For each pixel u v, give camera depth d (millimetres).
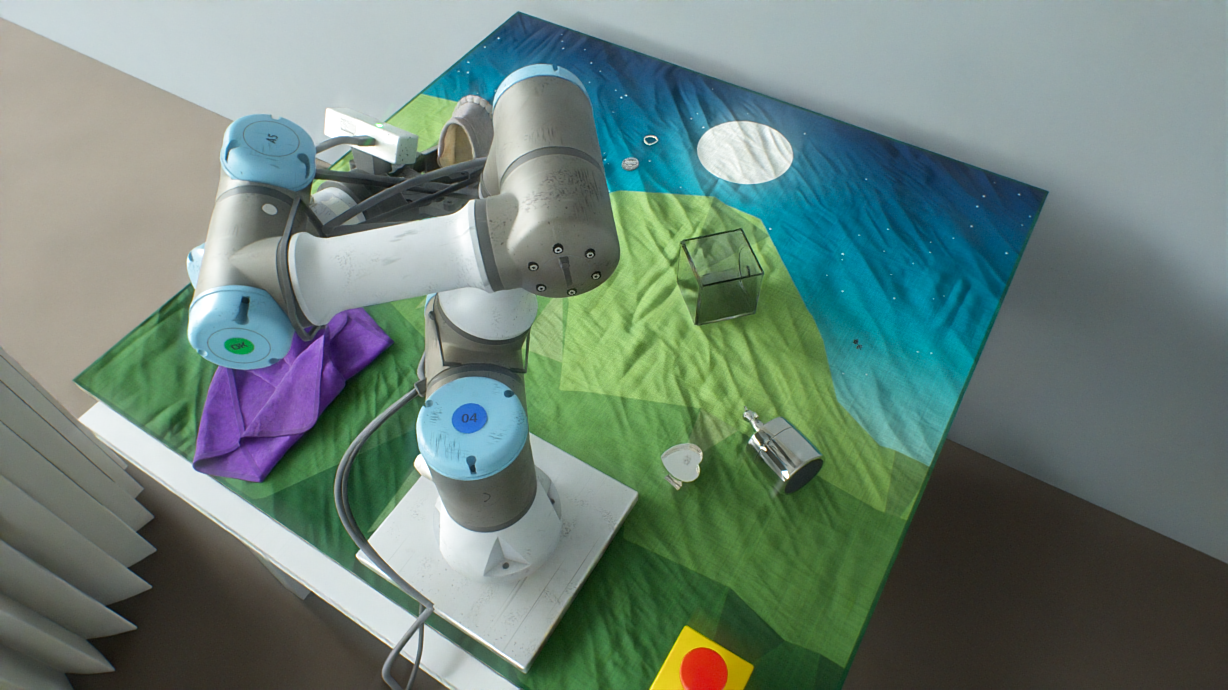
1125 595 1509
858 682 1426
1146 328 1271
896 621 1489
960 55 1121
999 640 1465
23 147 2371
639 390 929
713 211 1102
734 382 932
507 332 696
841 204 1105
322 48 1915
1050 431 1540
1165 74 1003
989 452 1675
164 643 1494
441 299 696
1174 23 959
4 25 2769
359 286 515
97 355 1901
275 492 860
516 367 719
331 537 828
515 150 537
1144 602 1500
